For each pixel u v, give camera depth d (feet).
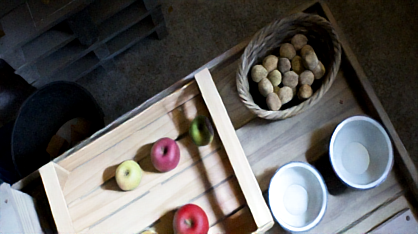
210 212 3.089
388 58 5.934
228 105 3.258
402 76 5.867
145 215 3.129
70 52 5.588
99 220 3.180
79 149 3.045
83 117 6.015
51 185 2.918
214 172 3.142
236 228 3.049
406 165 2.935
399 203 3.002
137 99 6.167
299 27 3.118
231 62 3.299
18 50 5.084
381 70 5.911
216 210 3.087
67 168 3.171
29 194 3.271
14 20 4.910
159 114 3.212
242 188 2.792
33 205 3.059
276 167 3.131
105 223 3.146
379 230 2.916
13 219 2.723
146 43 6.323
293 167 2.994
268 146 3.167
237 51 3.212
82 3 4.872
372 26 6.045
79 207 3.187
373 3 6.109
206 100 2.930
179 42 6.277
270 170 3.131
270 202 2.941
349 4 6.141
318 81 3.187
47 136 5.884
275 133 3.181
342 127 2.985
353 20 6.089
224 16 6.289
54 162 3.177
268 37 3.098
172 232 3.087
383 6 6.087
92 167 3.237
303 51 3.068
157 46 6.297
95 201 3.185
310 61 2.955
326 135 3.142
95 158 3.249
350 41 6.033
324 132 3.148
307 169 2.976
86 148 3.061
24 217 2.844
